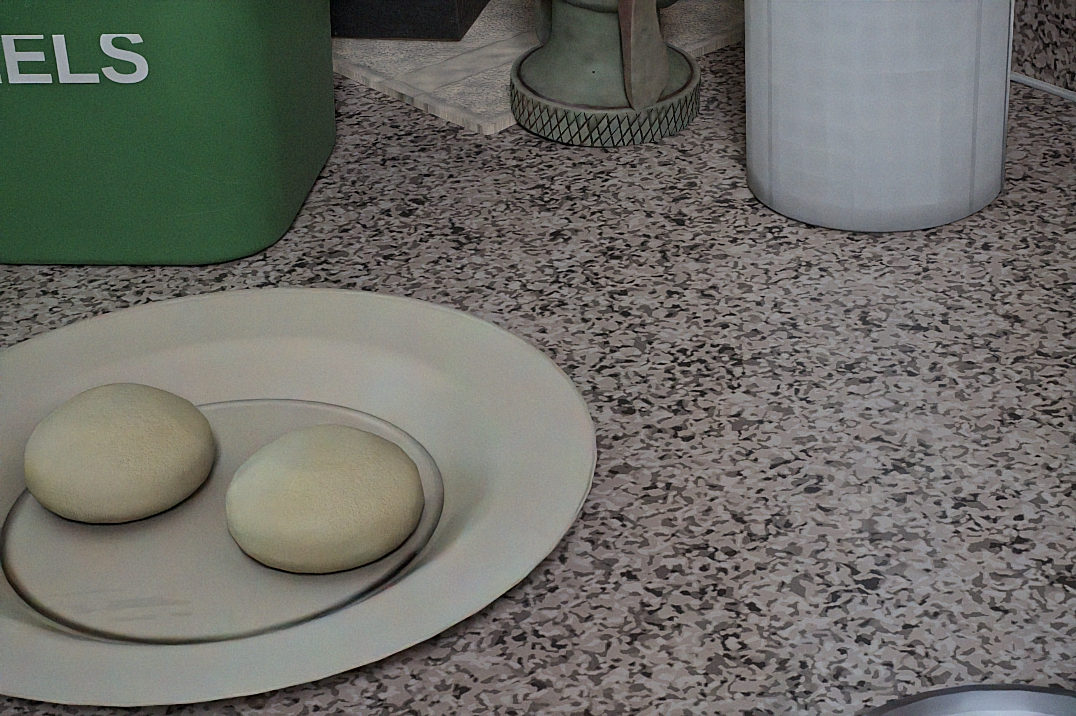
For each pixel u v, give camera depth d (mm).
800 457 634
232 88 737
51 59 732
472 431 632
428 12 950
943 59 732
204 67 728
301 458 584
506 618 571
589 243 772
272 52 750
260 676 521
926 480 618
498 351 662
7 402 656
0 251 778
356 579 582
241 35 730
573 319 721
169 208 758
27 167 757
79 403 619
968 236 759
